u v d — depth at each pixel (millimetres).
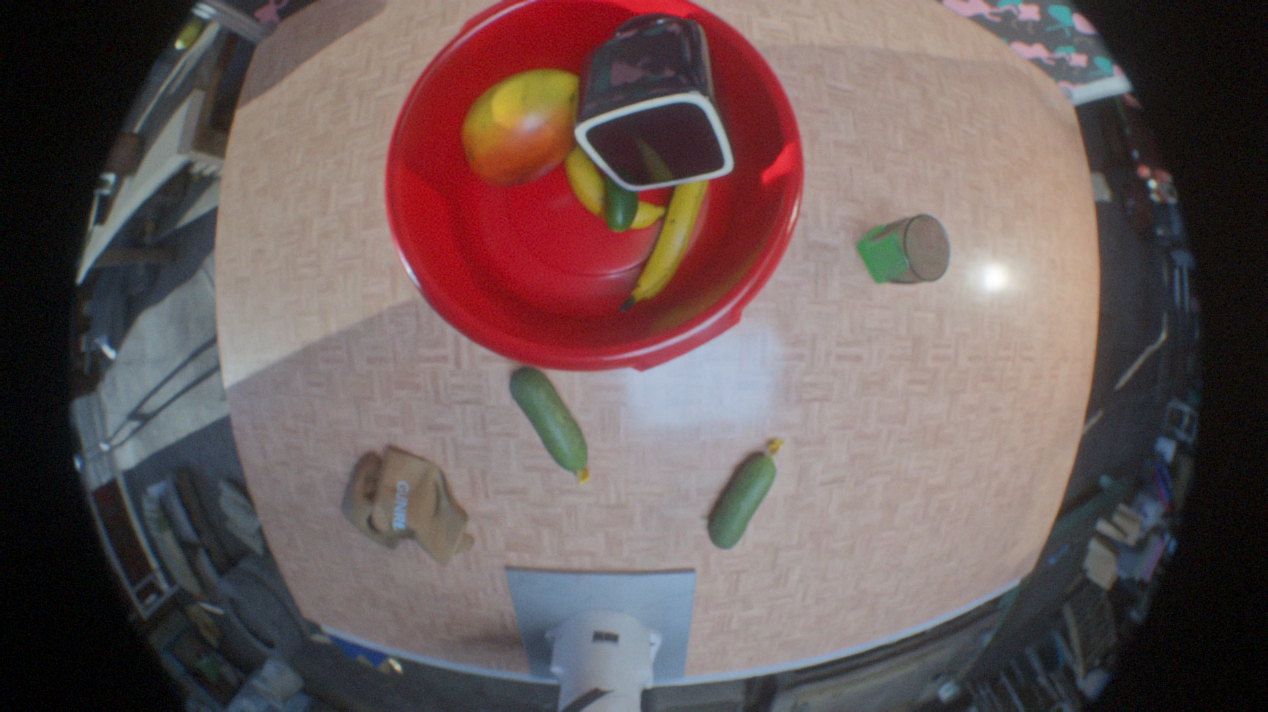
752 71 277
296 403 454
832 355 460
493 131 292
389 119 387
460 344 446
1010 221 427
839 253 437
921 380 470
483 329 306
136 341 1058
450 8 356
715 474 484
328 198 403
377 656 1292
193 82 251
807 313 450
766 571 518
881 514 509
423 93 269
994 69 370
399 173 282
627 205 356
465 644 540
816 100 398
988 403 483
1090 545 1125
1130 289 1158
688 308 343
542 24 286
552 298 435
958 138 403
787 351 458
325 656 1458
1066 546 1096
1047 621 1718
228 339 430
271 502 486
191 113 282
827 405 472
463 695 1475
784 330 453
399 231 287
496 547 499
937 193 421
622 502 488
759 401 468
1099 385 1255
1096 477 1414
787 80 393
